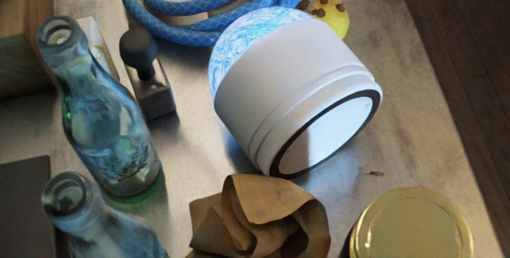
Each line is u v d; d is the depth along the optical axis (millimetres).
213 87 471
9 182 467
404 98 549
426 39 1619
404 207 368
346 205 504
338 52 446
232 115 456
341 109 442
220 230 426
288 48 437
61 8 603
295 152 456
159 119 543
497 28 1635
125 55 467
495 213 1393
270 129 430
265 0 552
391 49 574
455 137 531
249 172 519
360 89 433
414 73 561
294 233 486
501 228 1376
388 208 368
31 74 528
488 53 1597
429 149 526
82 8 602
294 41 440
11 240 445
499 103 1527
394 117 541
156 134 536
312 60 433
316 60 433
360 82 436
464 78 1562
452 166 518
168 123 541
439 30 1632
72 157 527
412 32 583
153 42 473
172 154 527
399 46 575
